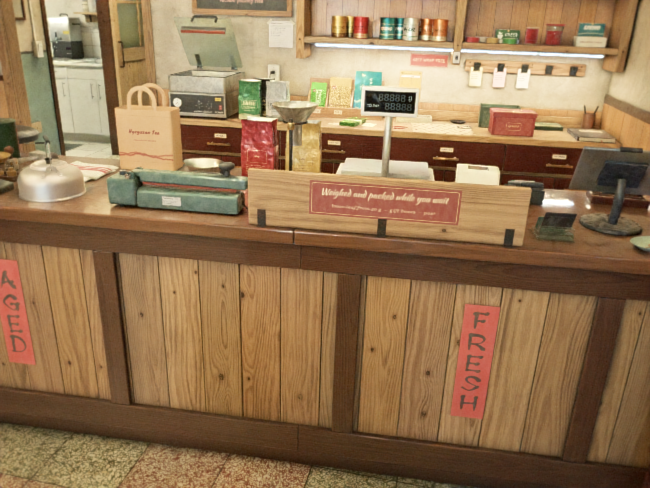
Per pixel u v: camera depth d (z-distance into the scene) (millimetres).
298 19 3231
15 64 3881
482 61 3362
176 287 1832
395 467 1982
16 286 1922
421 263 1652
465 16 3296
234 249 1727
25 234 1821
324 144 3235
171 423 2009
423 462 1904
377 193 1598
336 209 1634
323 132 3209
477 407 1818
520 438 1838
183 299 1844
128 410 2018
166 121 2142
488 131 3219
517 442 1846
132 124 2162
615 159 1685
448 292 1695
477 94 3449
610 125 3216
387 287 1719
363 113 1737
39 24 4657
